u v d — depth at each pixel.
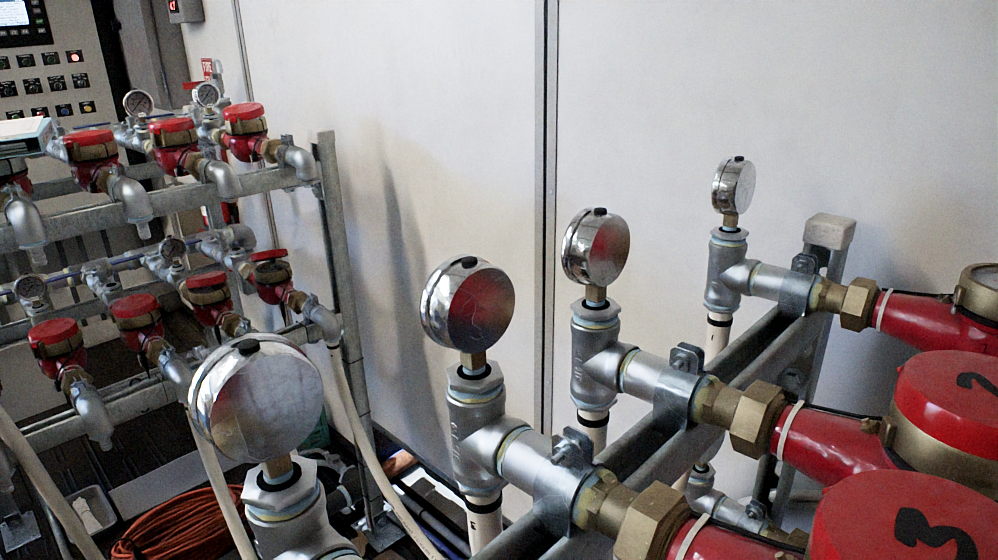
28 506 1.882
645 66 0.878
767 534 0.788
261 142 1.334
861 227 0.734
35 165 2.356
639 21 0.862
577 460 0.369
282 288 1.501
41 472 1.023
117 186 1.015
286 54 1.615
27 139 0.983
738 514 0.817
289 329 1.405
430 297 0.390
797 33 0.718
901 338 0.577
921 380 0.339
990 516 0.240
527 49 1.025
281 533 0.319
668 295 0.975
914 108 0.654
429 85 1.234
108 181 1.050
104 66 2.439
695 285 0.933
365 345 1.802
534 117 1.061
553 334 1.198
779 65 0.745
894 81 0.660
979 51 0.594
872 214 0.720
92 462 2.089
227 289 1.432
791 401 0.430
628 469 0.487
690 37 0.816
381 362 1.762
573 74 0.974
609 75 0.927
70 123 2.407
